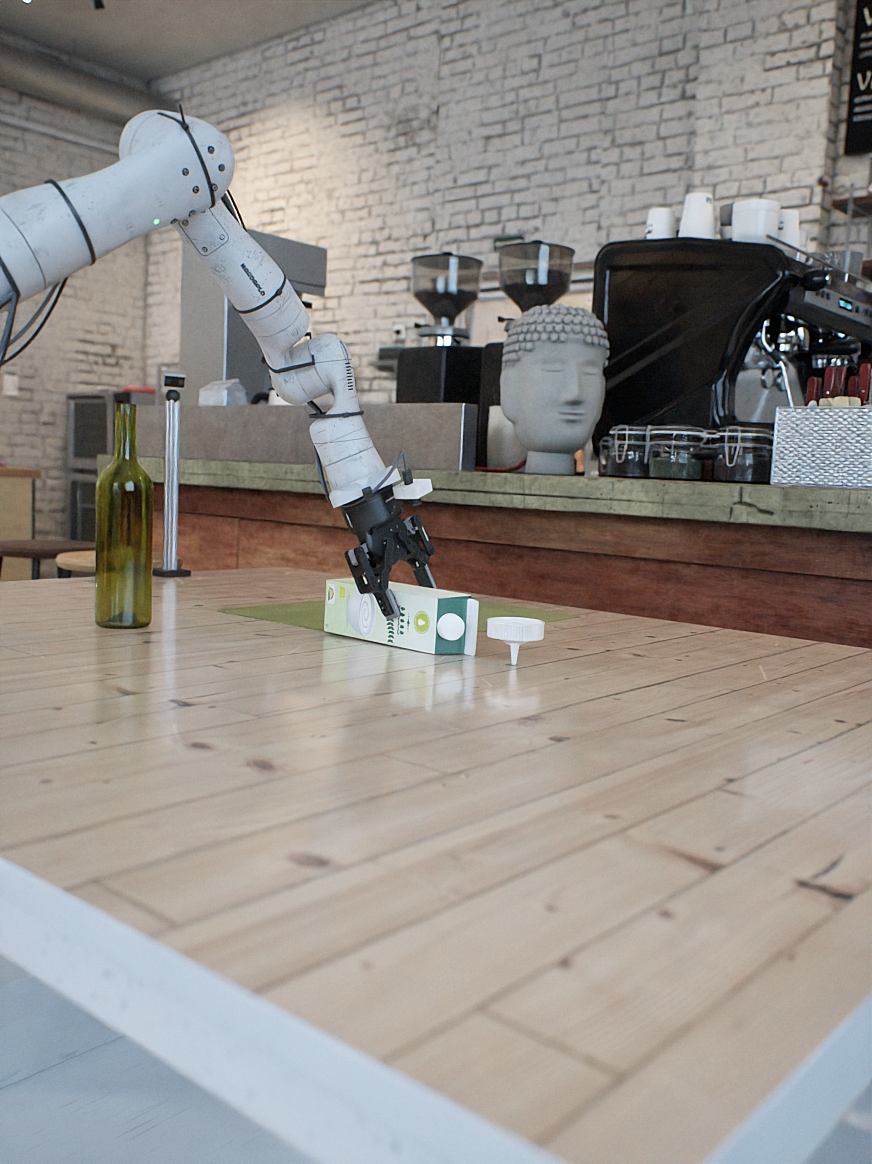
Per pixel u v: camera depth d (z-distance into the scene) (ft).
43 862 1.987
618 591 6.995
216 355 10.557
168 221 3.565
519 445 8.280
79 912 1.825
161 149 3.441
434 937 1.743
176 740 2.884
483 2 19.077
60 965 1.941
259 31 22.409
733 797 2.590
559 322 7.277
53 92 22.875
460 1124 1.281
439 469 7.921
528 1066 1.377
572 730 3.196
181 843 2.117
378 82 20.851
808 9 14.965
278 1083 1.552
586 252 17.981
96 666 3.837
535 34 18.399
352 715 3.262
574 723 3.287
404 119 20.483
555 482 7.007
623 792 2.591
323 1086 1.439
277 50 22.706
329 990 1.552
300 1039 1.464
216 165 3.561
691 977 1.643
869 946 1.783
